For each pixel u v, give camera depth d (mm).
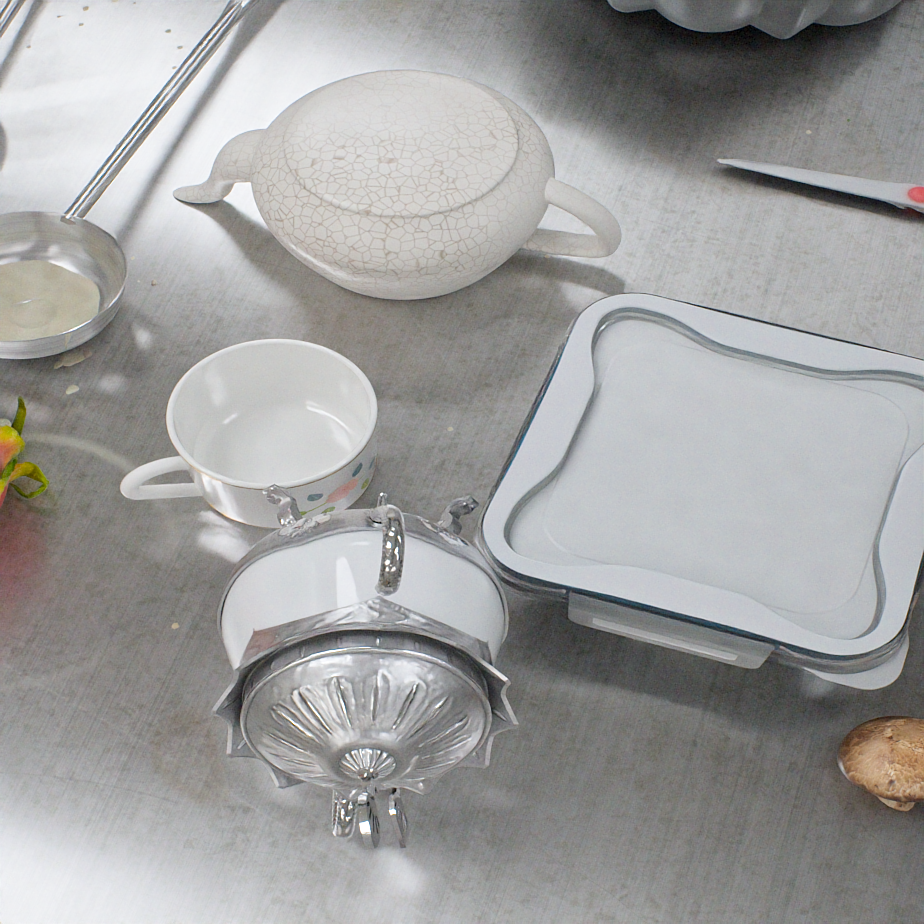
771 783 638
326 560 571
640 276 766
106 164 765
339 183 694
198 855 624
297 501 664
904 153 805
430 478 710
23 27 852
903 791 605
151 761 644
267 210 712
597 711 654
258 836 628
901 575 611
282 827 630
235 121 816
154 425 724
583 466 645
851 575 620
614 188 793
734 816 632
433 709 542
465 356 743
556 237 758
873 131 813
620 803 635
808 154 805
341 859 623
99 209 787
